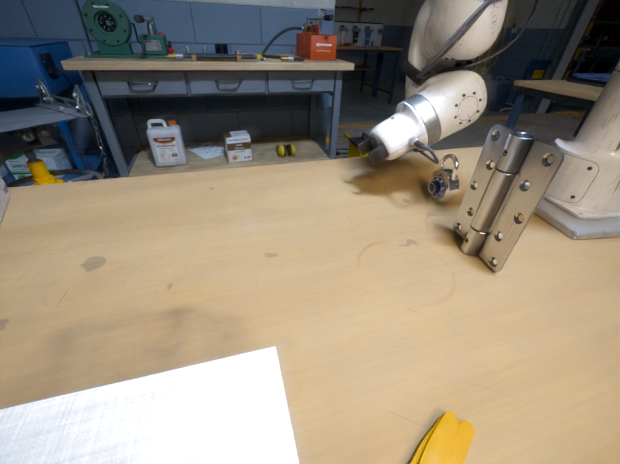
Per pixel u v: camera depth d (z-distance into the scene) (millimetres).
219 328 249
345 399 205
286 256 331
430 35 377
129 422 185
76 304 265
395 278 307
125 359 224
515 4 4706
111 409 191
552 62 4236
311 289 290
